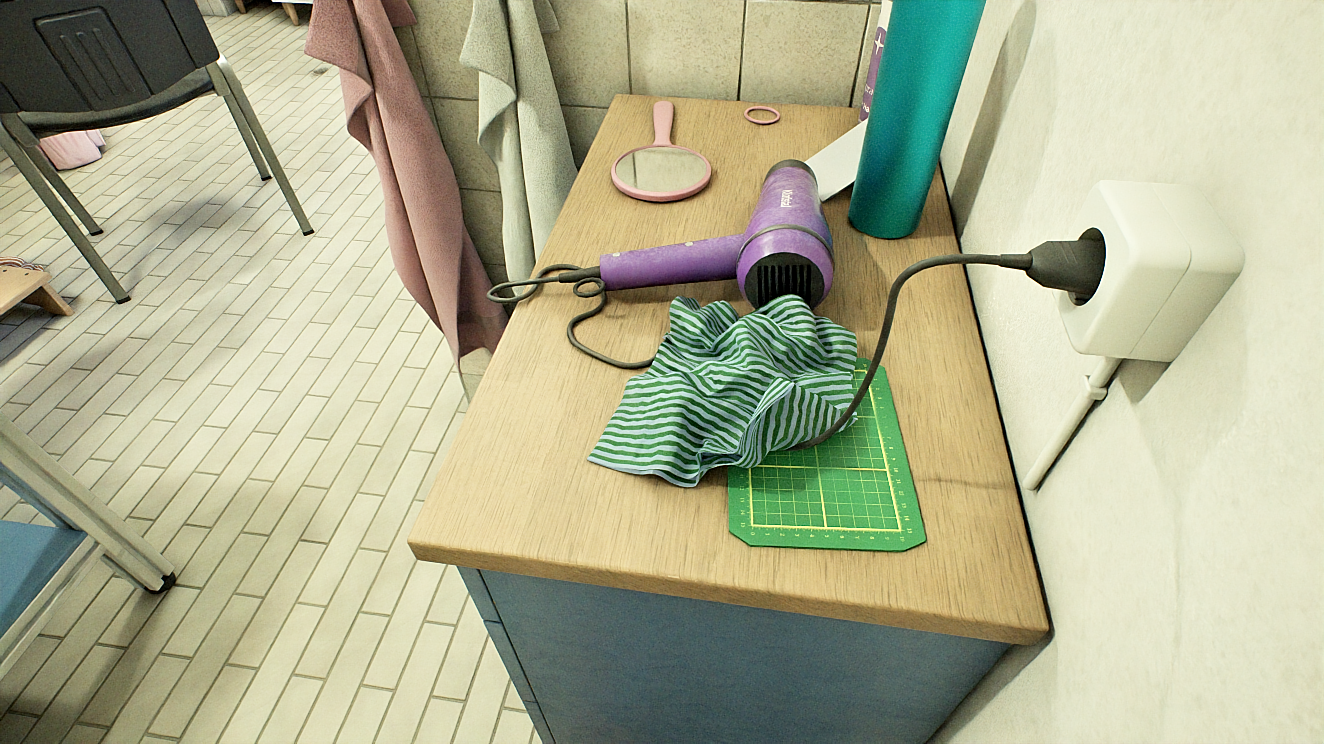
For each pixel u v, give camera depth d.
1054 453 0.434
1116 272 0.309
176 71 1.634
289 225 2.126
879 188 0.659
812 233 0.563
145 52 1.566
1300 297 0.260
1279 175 0.277
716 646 0.545
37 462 1.027
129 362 1.713
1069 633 0.404
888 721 0.607
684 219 0.723
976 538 0.458
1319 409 0.246
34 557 1.079
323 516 1.398
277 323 1.810
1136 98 0.391
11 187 2.295
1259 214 0.286
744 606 0.487
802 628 0.498
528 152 0.939
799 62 0.896
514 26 0.832
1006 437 0.529
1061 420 0.441
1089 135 0.444
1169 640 0.315
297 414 1.589
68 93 1.528
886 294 0.635
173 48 1.601
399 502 1.420
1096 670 0.372
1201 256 0.293
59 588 1.087
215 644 1.218
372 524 1.384
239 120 2.125
